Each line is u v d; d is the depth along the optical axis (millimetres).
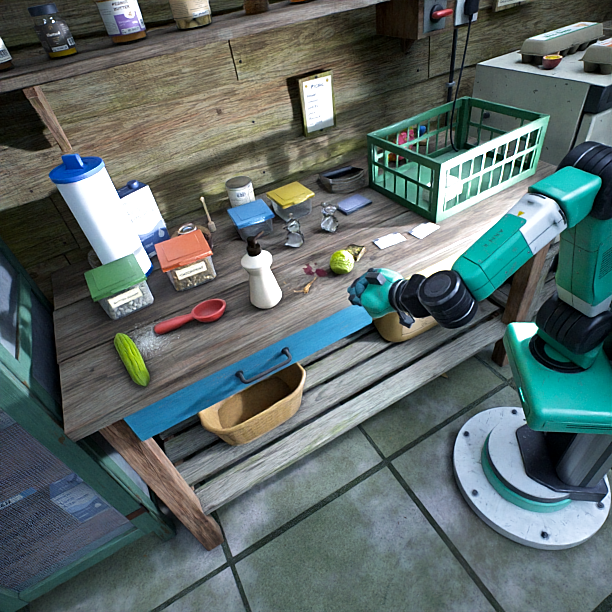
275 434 1378
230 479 1282
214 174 1281
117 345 856
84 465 982
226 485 1269
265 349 923
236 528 1398
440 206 1066
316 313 903
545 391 909
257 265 844
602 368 933
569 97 1224
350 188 1309
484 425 1510
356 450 1551
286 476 1511
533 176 1215
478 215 1098
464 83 1569
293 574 1275
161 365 839
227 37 878
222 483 1275
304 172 1441
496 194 1166
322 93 1273
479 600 1167
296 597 1229
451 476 1434
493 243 609
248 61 1146
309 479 1491
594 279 748
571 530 1226
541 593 1161
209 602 1248
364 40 1286
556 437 1249
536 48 1318
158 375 820
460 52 1479
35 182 1056
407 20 1126
